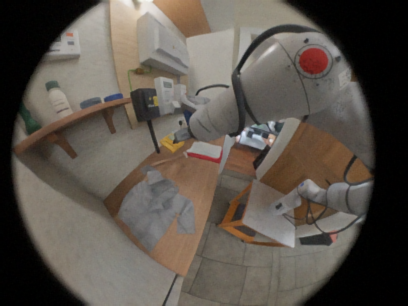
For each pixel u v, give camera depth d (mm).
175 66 319
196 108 137
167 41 159
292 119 568
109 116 179
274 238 213
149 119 334
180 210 254
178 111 168
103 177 238
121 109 251
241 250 520
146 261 100
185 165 440
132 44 111
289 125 632
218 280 297
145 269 72
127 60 147
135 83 241
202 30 216
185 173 395
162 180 319
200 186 338
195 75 574
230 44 275
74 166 119
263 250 443
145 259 105
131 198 252
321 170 202
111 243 83
